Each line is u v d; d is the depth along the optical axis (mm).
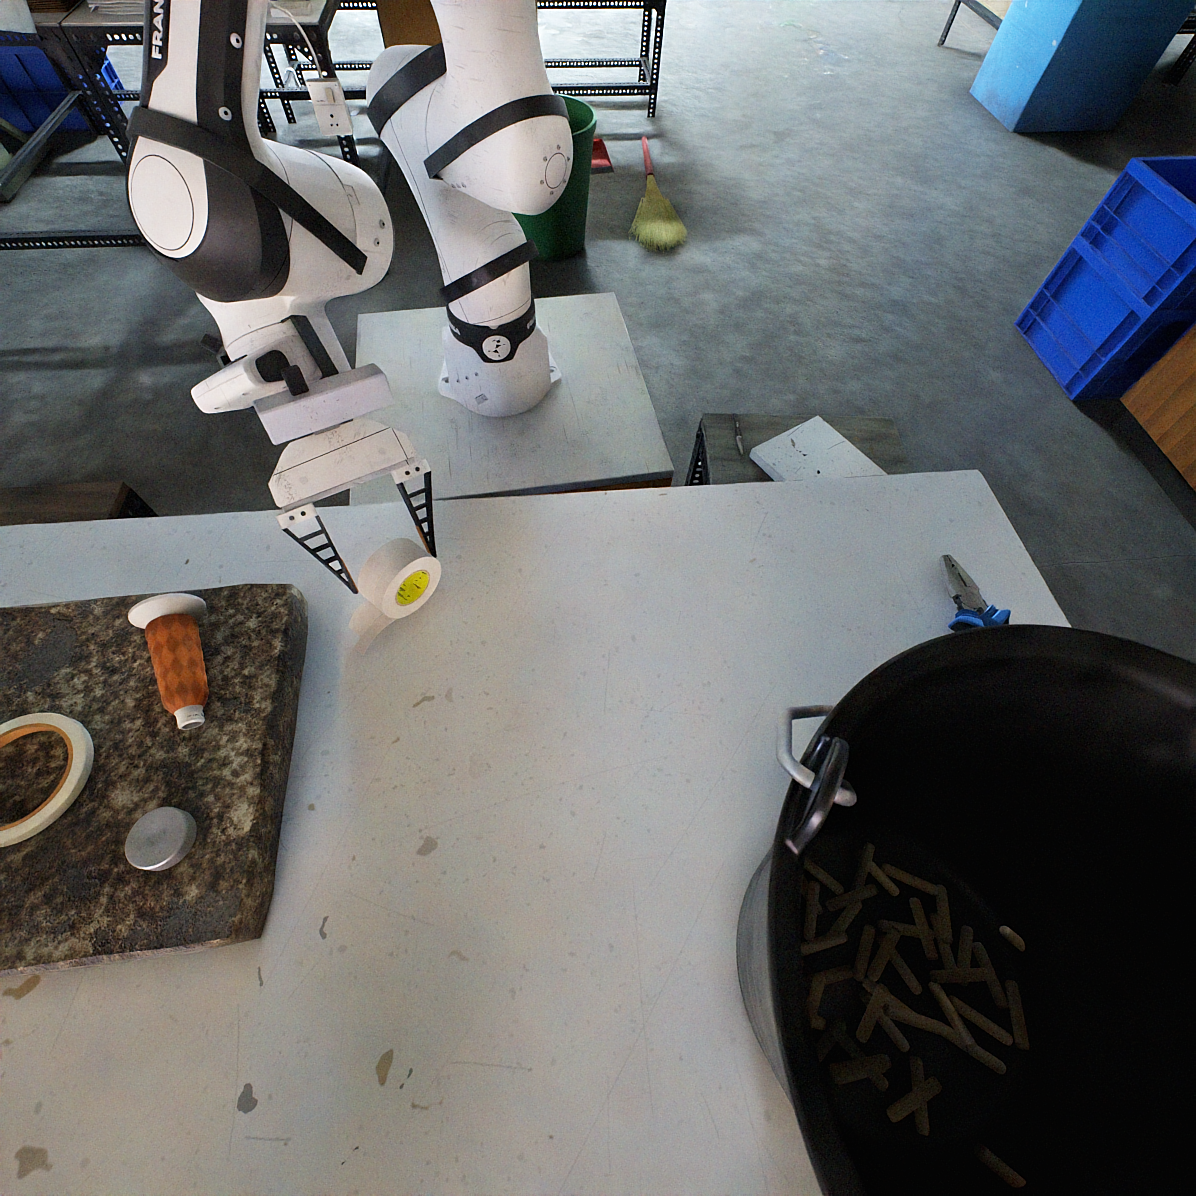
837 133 2893
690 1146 384
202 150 329
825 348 2014
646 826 487
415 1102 393
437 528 643
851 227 2432
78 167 2571
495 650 568
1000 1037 399
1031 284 2240
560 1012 420
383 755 513
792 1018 208
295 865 467
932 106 3083
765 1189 374
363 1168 376
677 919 452
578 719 534
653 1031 416
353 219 423
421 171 631
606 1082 401
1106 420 1853
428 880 463
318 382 420
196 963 432
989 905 449
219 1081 397
